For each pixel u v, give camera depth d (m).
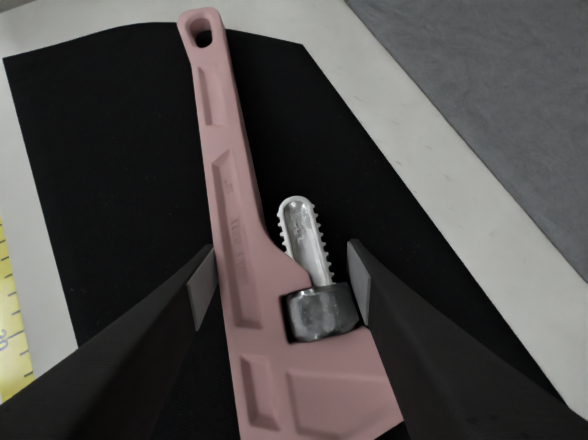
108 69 0.173
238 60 0.173
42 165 0.153
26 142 0.158
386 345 0.074
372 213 0.140
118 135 0.158
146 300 0.078
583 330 0.122
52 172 0.152
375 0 0.184
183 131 0.158
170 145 0.155
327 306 0.099
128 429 0.056
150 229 0.140
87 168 0.152
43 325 0.128
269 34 0.180
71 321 0.127
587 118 0.153
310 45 0.177
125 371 0.056
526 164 0.145
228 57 0.152
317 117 0.159
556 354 0.119
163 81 0.169
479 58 0.167
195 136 0.157
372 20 0.179
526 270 0.131
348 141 0.153
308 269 0.113
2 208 0.147
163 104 0.164
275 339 0.103
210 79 0.150
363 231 0.137
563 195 0.139
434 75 0.164
